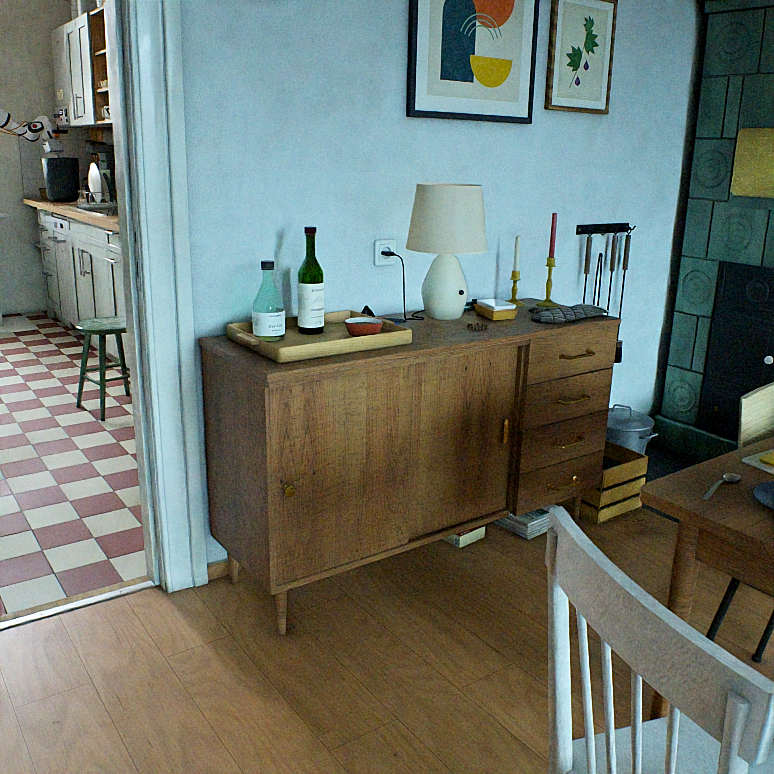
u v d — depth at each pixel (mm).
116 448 3424
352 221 2377
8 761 1644
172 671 1966
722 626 2199
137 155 1943
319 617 2218
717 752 1114
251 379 1920
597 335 2508
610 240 3098
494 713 1843
